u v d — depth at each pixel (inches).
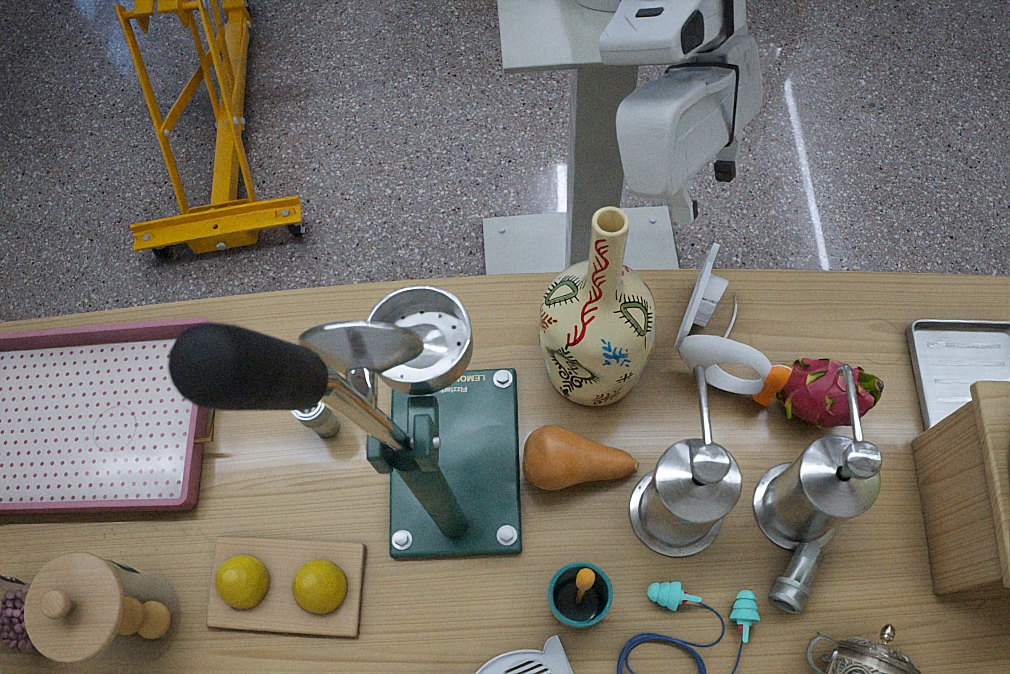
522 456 29.54
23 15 79.54
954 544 26.51
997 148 74.33
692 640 28.03
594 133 45.45
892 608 28.21
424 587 28.51
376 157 74.03
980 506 24.59
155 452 29.47
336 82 76.41
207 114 75.82
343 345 13.39
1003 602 28.21
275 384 8.37
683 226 71.89
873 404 26.36
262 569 27.70
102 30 78.88
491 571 28.62
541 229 71.28
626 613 28.26
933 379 30.03
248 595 27.07
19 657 27.99
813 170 73.45
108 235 72.66
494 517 28.56
